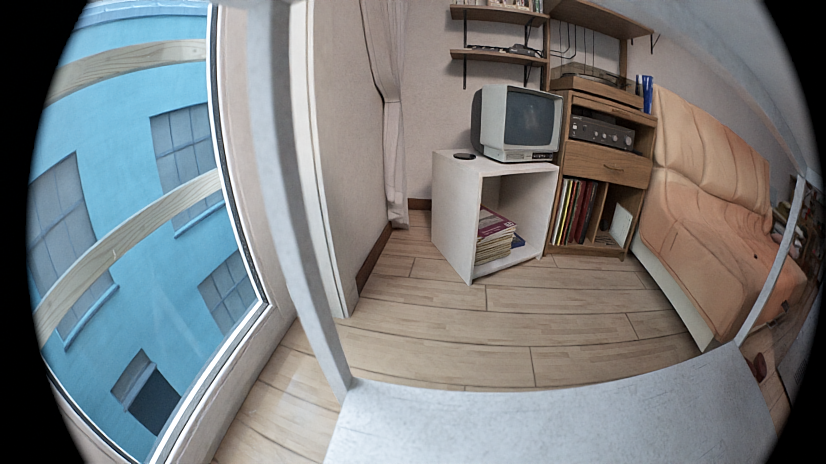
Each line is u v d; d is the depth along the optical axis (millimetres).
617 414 309
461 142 1464
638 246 1073
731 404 166
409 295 984
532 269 1118
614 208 1233
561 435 309
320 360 365
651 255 947
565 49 1058
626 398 331
